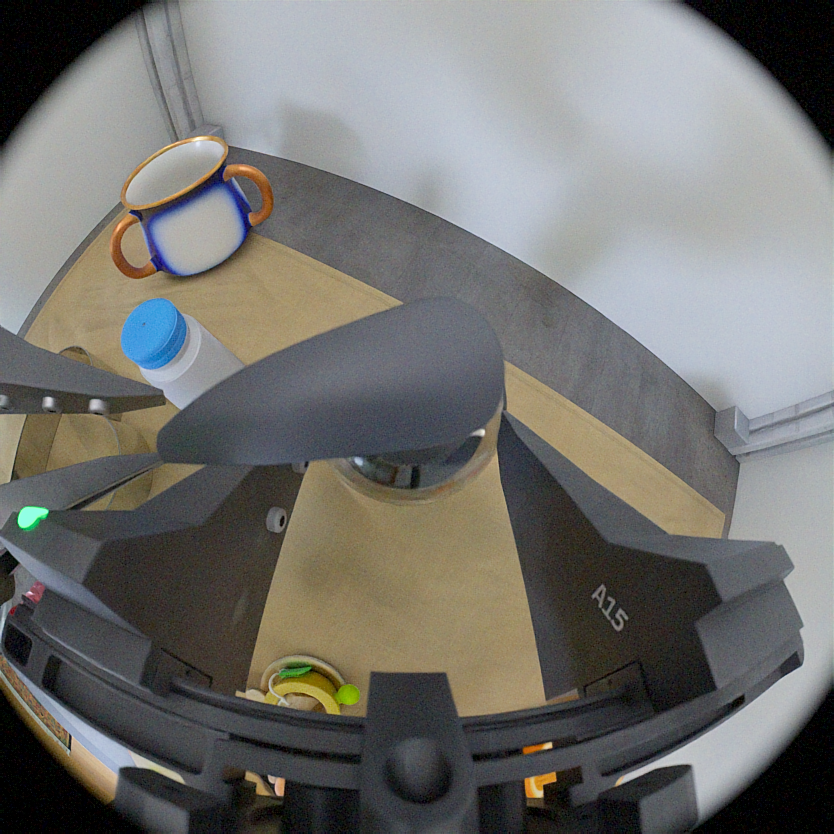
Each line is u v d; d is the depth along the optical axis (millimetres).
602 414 294
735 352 247
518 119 187
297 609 213
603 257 265
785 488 230
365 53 169
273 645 202
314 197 306
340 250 292
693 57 71
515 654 227
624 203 206
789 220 113
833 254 96
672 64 85
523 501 84
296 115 252
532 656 228
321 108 237
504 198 265
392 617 222
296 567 221
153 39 117
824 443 188
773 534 223
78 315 231
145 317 137
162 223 188
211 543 51
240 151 315
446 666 217
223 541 54
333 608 217
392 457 71
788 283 151
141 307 139
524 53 133
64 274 238
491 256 319
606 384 303
